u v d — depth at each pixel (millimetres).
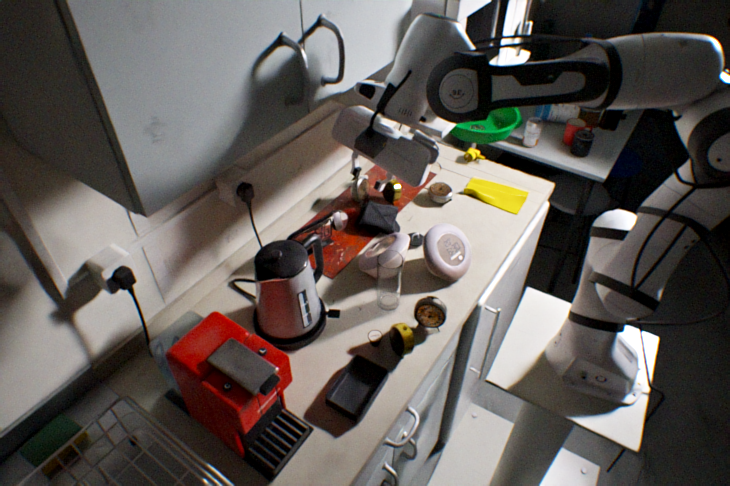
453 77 735
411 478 1668
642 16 2642
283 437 1008
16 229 849
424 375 1130
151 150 626
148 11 553
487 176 1697
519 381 1177
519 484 1568
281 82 777
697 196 825
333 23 789
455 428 1891
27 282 902
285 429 1020
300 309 1127
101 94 545
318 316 1199
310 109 865
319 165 1545
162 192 666
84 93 561
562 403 1135
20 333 929
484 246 1442
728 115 698
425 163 893
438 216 1542
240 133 745
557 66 715
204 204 1180
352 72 928
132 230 1050
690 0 3270
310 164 1503
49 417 1041
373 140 856
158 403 1080
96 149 628
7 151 791
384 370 1113
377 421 1048
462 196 1616
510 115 1942
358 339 1202
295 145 1385
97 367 1094
